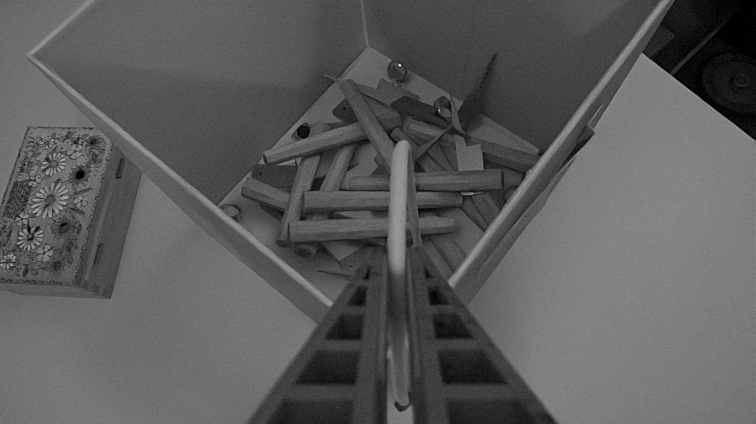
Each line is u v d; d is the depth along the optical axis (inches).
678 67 40.63
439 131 19.76
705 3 45.35
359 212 20.66
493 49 18.16
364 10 21.42
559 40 15.77
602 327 18.55
